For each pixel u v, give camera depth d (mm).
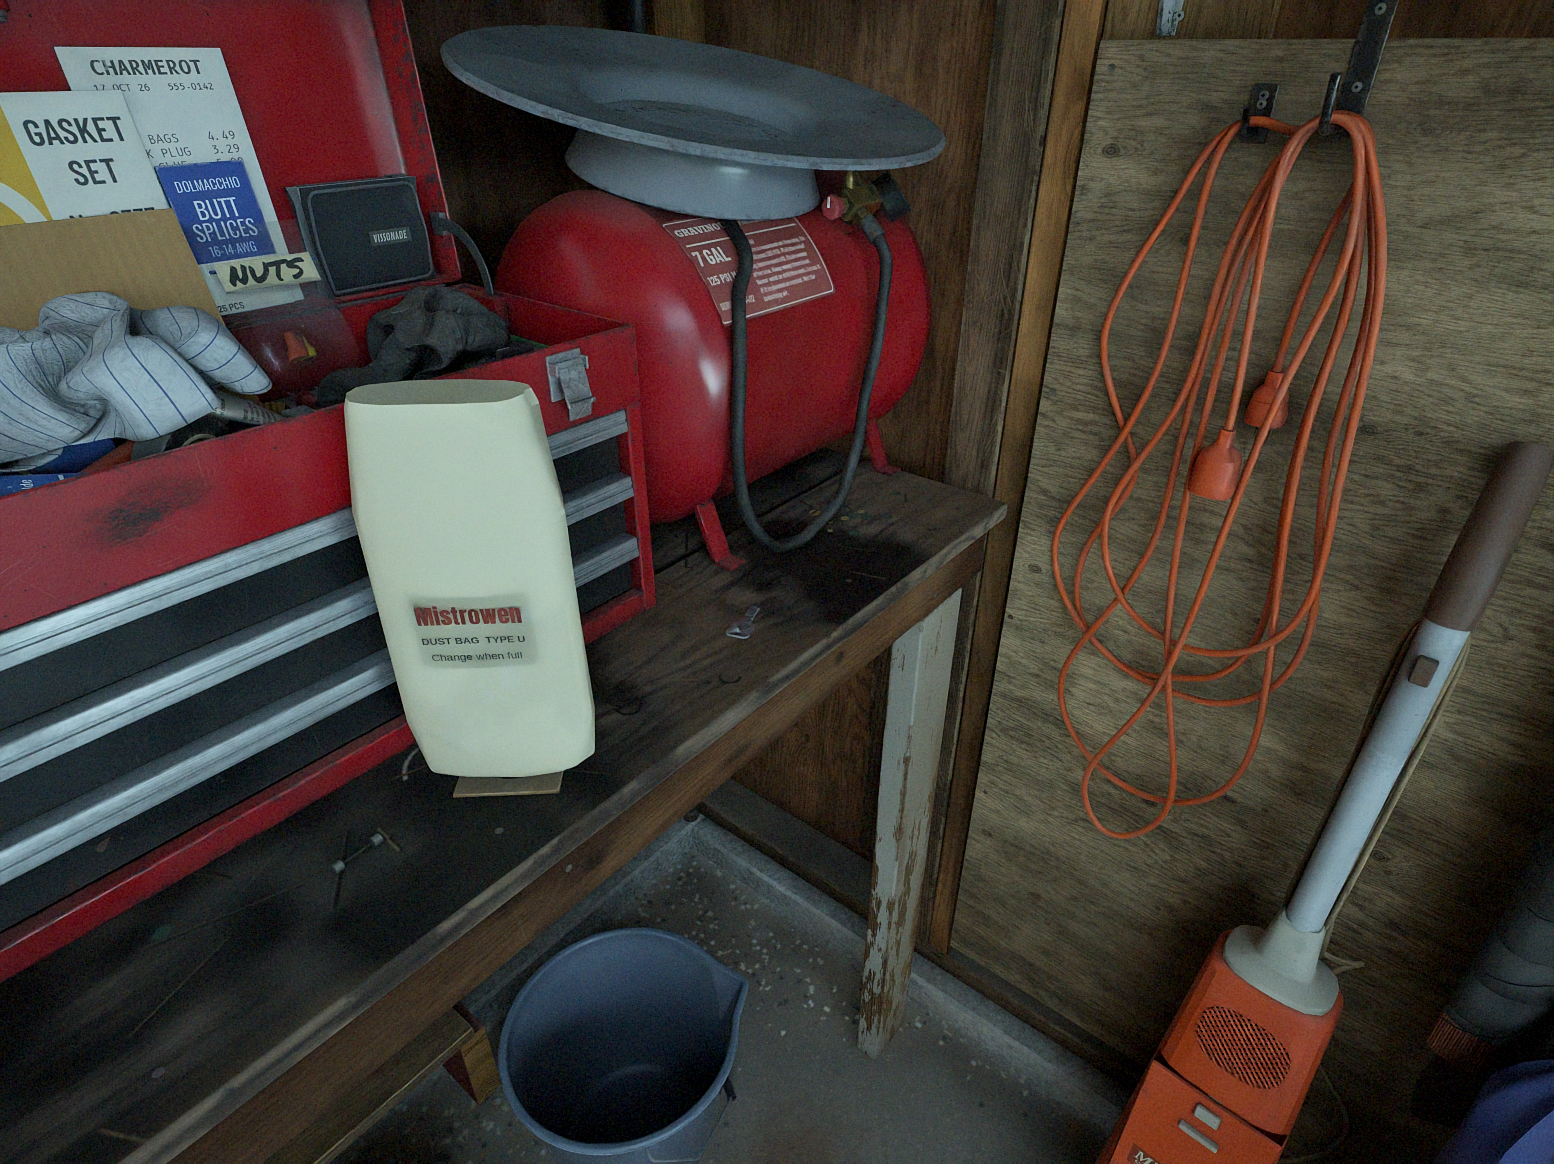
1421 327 689
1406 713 708
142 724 488
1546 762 756
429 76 991
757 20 1065
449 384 479
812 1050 1399
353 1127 1021
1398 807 852
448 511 479
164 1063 430
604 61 840
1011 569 1052
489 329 645
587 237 731
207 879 525
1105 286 828
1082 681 1024
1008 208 877
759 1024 1436
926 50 952
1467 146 630
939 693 1059
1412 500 741
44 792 461
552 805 578
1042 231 866
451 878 526
